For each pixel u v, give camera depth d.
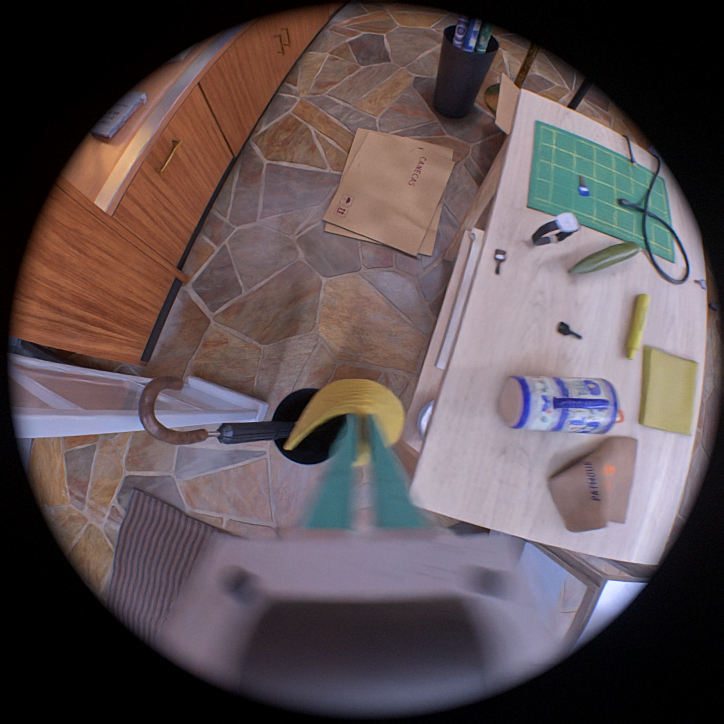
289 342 1.322
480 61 1.155
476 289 0.543
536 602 0.051
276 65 1.332
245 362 1.306
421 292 1.366
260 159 1.455
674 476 0.497
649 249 0.553
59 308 0.789
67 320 0.830
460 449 0.502
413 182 1.426
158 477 1.229
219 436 0.592
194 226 1.275
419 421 1.004
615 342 0.533
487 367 0.523
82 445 1.242
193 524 1.195
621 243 0.534
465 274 1.104
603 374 0.524
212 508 1.216
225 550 0.064
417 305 1.354
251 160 1.454
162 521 1.197
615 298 0.546
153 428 0.454
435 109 1.512
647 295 0.526
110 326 1.012
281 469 1.245
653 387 0.514
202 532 1.193
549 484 0.495
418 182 1.427
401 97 1.526
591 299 0.544
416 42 1.606
